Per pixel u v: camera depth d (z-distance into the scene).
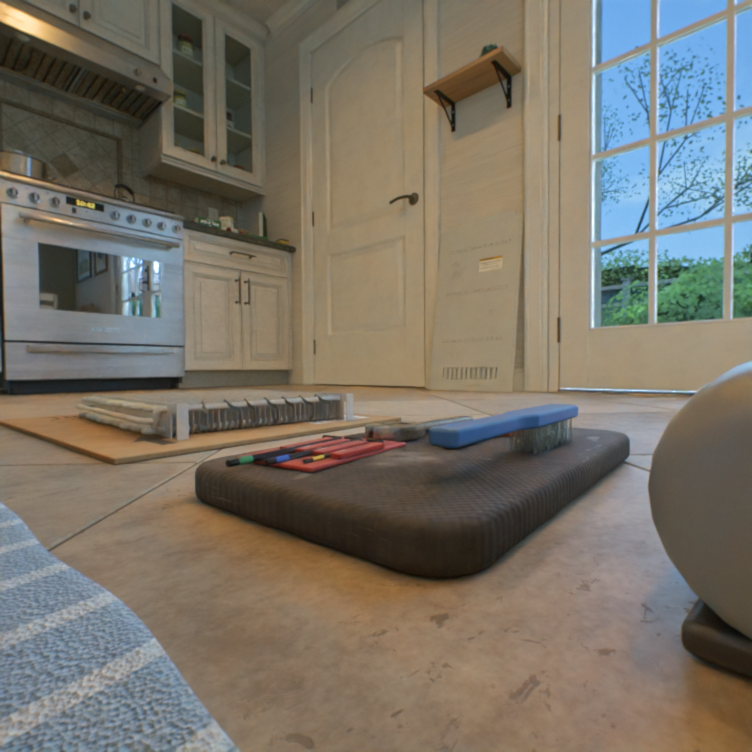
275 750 0.118
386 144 2.383
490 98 1.971
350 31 2.541
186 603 0.193
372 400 1.421
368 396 1.629
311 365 2.830
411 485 0.277
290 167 2.949
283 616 0.182
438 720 0.128
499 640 0.165
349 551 0.236
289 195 2.964
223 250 2.585
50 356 1.965
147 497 0.355
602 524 0.286
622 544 0.254
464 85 1.958
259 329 2.767
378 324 2.460
